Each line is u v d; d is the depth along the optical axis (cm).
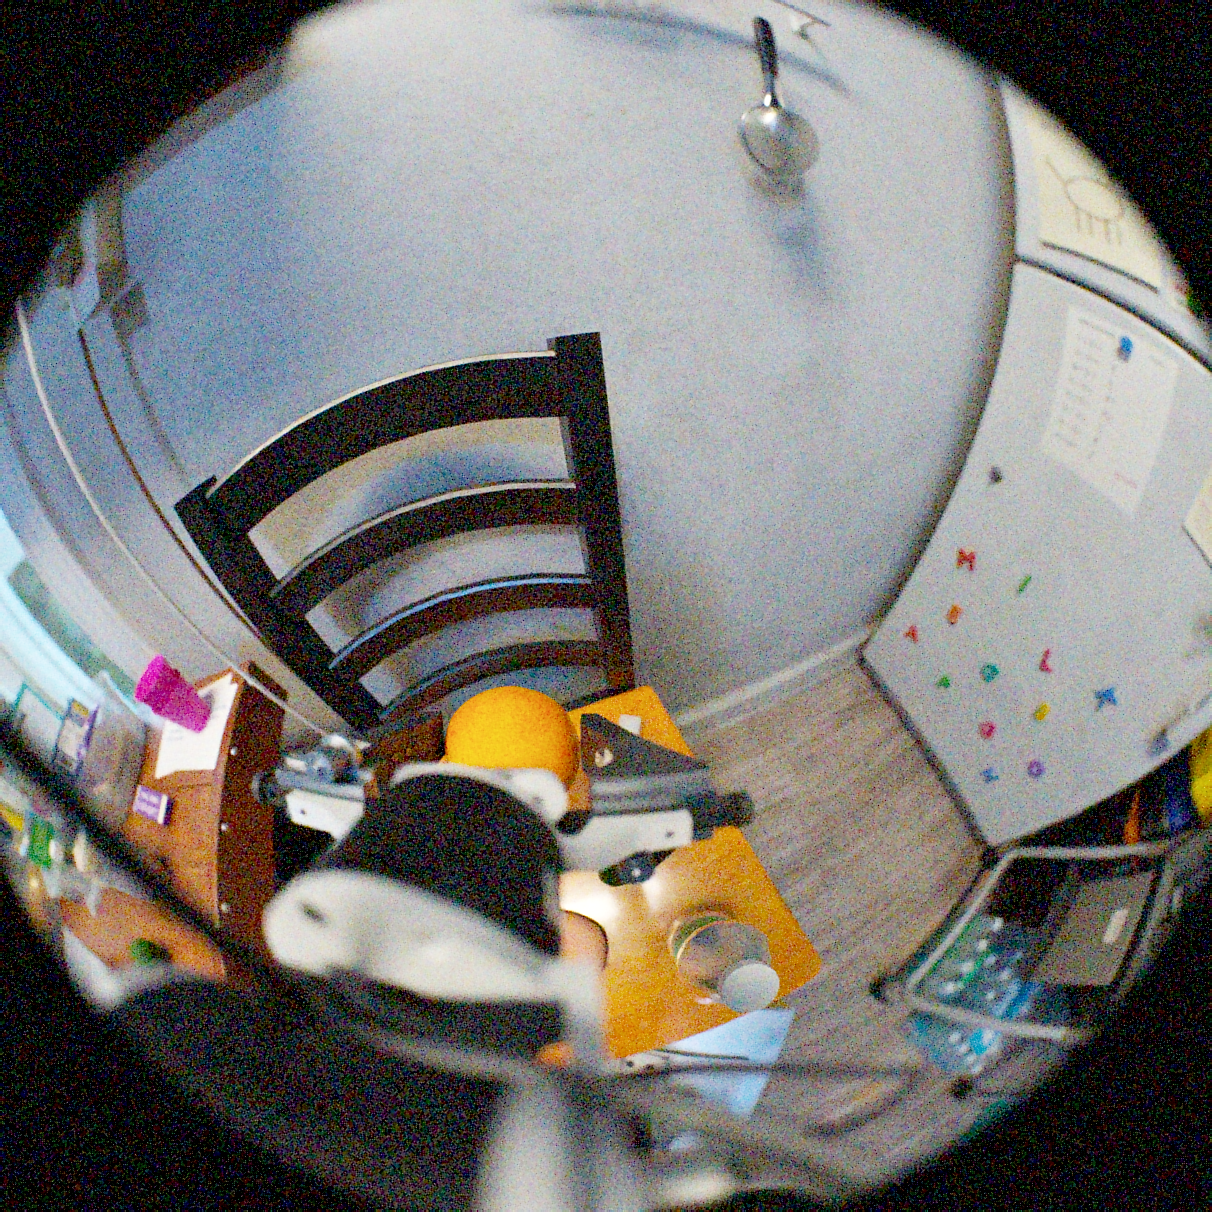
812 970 20.0
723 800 10.8
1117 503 18.7
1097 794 21.2
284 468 21.0
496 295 22.0
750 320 28.8
